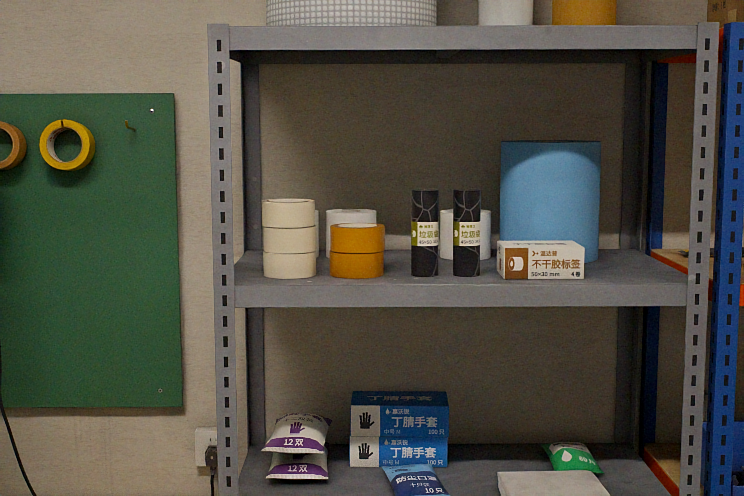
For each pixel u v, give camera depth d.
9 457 2.423
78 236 2.321
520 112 2.318
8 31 2.291
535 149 2.083
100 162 2.299
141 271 2.332
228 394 1.886
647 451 2.357
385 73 2.306
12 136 2.232
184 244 2.356
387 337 2.387
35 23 2.289
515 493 2.010
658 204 2.341
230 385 1.884
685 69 2.306
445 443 2.240
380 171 2.335
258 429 2.409
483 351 2.392
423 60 2.293
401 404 2.239
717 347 1.877
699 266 1.857
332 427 2.416
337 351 2.391
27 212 2.313
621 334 2.381
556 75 2.307
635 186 2.335
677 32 1.803
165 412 2.410
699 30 1.800
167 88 2.309
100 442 2.419
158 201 2.311
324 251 2.319
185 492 2.436
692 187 1.837
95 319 2.347
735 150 1.828
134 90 2.309
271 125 2.320
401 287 1.863
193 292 2.371
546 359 2.395
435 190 1.929
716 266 1.877
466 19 2.290
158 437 2.418
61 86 2.307
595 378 2.401
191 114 2.317
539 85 2.310
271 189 2.340
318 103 2.314
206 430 2.386
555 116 2.319
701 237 1.849
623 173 2.331
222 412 1.891
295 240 1.918
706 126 1.823
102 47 2.296
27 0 2.282
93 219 2.316
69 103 2.281
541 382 2.402
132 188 2.307
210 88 1.811
